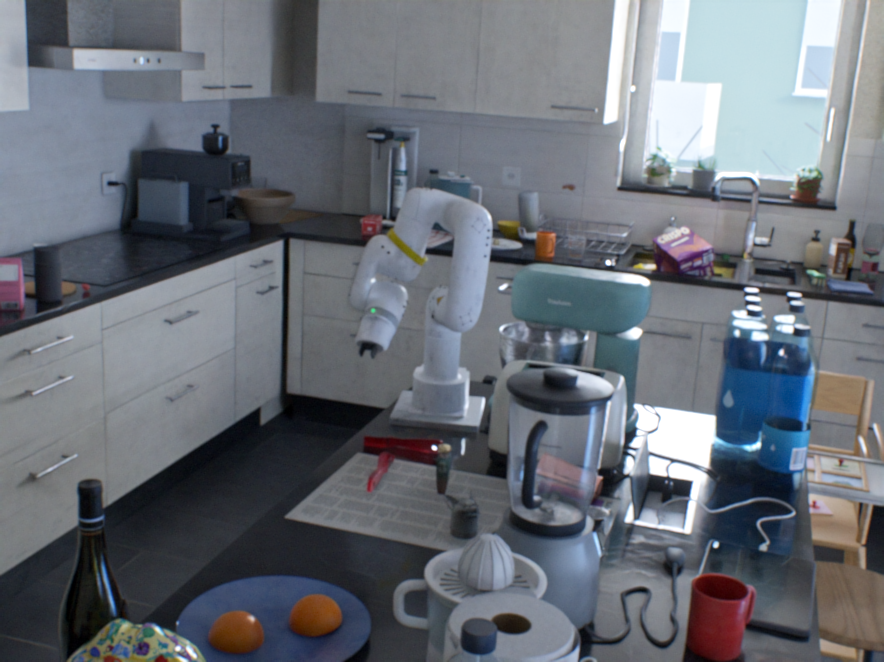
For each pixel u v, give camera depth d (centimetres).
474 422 230.3
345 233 460.7
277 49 485.5
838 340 400.2
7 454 300.8
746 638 152.8
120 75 414.9
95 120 415.8
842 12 438.5
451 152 489.6
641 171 478.6
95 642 109.0
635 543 180.9
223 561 166.2
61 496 328.1
